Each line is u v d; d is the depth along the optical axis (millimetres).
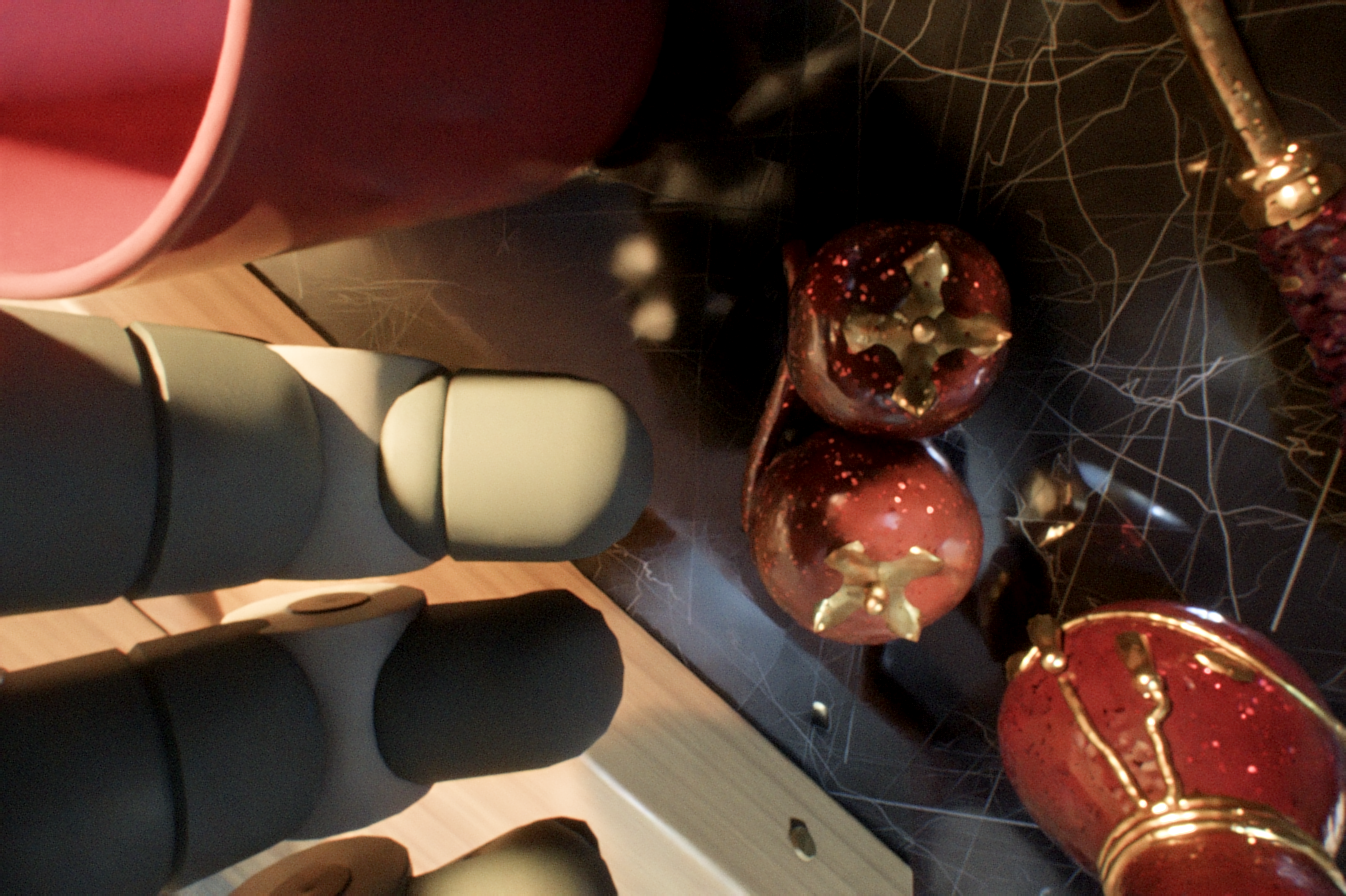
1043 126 122
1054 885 187
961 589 132
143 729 70
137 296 152
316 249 172
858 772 190
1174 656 123
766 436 150
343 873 91
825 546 127
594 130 126
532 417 81
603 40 108
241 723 76
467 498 79
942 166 129
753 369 154
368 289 172
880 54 125
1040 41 118
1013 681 145
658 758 164
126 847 68
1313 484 133
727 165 139
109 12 110
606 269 154
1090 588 153
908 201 133
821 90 129
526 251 157
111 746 68
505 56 85
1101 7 114
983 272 114
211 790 73
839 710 184
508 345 168
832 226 138
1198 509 140
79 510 57
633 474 85
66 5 104
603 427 83
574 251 154
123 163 102
